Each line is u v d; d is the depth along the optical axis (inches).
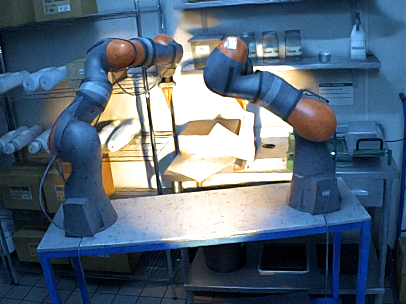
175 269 125.45
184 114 114.88
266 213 75.67
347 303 104.44
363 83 103.83
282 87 69.72
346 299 105.87
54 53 116.01
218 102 112.17
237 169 93.80
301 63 98.37
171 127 116.71
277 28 103.53
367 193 87.41
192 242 71.14
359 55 96.89
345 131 107.27
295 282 101.89
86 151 70.55
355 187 88.30
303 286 100.16
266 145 105.56
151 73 112.56
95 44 77.82
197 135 102.25
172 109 113.79
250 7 103.08
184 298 112.91
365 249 72.77
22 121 124.70
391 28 98.41
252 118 94.37
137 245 71.06
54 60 116.67
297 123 69.85
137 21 91.05
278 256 109.85
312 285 100.11
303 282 101.54
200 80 111.17
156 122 117.04
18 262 134.20
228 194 83.88
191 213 78.16
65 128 70.80
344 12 99.37
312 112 68.84
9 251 127.04
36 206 115.69
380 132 92.35
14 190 115.51
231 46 67.52
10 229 126.55
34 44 116.23
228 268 107.72
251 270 108.16
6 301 115.66
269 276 105.14
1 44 118.06
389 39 99.31
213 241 71.21
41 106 121.93
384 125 106.08
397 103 103.74
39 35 115.11
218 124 100.43
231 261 107.13
